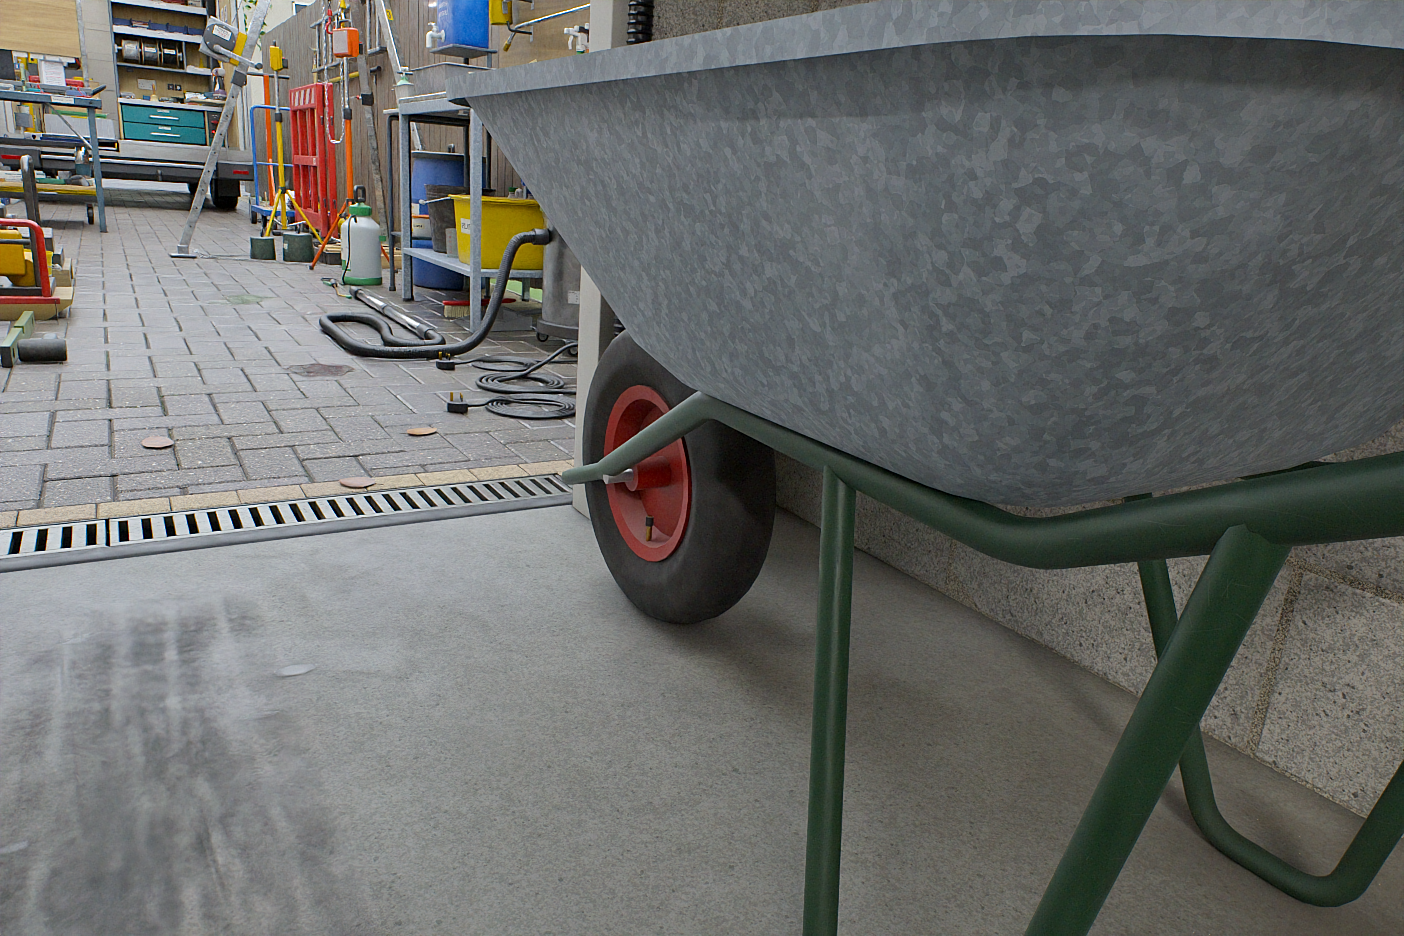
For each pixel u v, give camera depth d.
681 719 1.005
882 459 0.587
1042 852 0.839
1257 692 1.000
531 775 0.892
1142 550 0.419
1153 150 0.355
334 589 1.248
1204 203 0.366
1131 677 1.129
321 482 1.665
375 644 1.113
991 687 1.122
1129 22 0.316
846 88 0.436
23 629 1.087
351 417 2.095
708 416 0.813
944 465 0.524
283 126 9.657
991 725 1.039
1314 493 0.331
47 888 0.714
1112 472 0.492
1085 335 0.423
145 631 1.103
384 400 2.272
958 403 0.484
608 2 1.355
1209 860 0.845
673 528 1.200
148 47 8.611
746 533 1.050
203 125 8.601
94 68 10.160
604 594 1.294
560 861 0.783
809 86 0.457
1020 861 0.825
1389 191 0.385
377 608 1.204
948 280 0.443
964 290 0.439
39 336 2.698
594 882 0.762
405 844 0.789
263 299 3.717
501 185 4.544
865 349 0.525
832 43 0.411
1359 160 0.360
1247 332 0.429
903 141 0.422
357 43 4.426
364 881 0.745
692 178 0.593
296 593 1.228
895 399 0.524
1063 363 0.437
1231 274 0.393
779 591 1.347
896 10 0.376
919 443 0.525
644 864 0.787
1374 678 0.903
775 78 0.476
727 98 0.519
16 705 0.941
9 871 0.728
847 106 0.442
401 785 0.864
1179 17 0.309
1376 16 0.301
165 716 0.941
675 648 1.158
